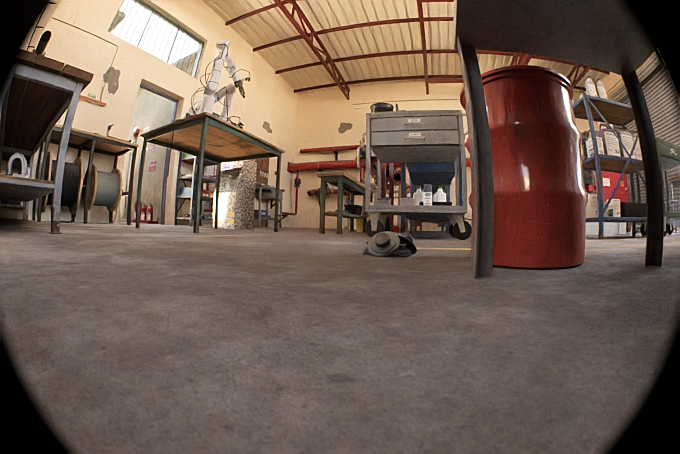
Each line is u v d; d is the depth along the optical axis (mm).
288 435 72
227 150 2454
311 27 4637
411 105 6743
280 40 5185
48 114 777
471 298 255
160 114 4484
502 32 331
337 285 331
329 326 188
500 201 449
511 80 418
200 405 80
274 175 6754
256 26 4653
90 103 2178
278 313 212
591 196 1518
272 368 121
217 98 2181
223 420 74
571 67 4289
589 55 288
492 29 331
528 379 92
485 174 386
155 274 304
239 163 3127
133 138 4806
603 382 63
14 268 148
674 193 1999
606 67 291
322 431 76
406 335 170
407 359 134
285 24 4664
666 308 87
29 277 148
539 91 389
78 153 2103
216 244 843
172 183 3750
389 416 84
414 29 4630
